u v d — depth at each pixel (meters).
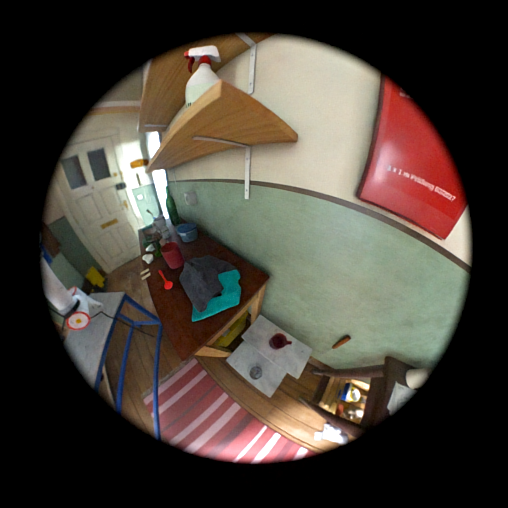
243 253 0.531
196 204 0.629
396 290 0.167
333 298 0.314
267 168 0.266
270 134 0.161
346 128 0.118
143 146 0.975
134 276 1.267
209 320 0.285
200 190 0.528
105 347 0.213
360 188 0.142
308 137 0.169
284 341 0.490
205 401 0.417
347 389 0.303
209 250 0.548
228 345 0.827
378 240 0.172
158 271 0.406
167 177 0.814
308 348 0.484
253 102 0.078
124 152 0.809
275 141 0.202
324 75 0.071
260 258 0.466
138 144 0.903
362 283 0.231
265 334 0.562
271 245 0.392
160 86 0.134
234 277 0.395
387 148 0.075
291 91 0.122
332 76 0.066
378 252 0.180
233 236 0.519
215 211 0.523
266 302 0.625
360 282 0.234
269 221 0.349
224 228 0.539
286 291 0.457
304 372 0.631
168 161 0.361
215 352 0.374
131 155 0.911
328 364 0.545
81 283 0.695
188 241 0.597
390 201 0.106
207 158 0.384
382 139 0.074
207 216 0.600
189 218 0.824
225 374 0.620
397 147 0.065
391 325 0.190
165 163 0.393
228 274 0.399
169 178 0.794
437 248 0.080
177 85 0.159
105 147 0.565
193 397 0.423
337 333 0.364
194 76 0.093
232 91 0.058
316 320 0.416
